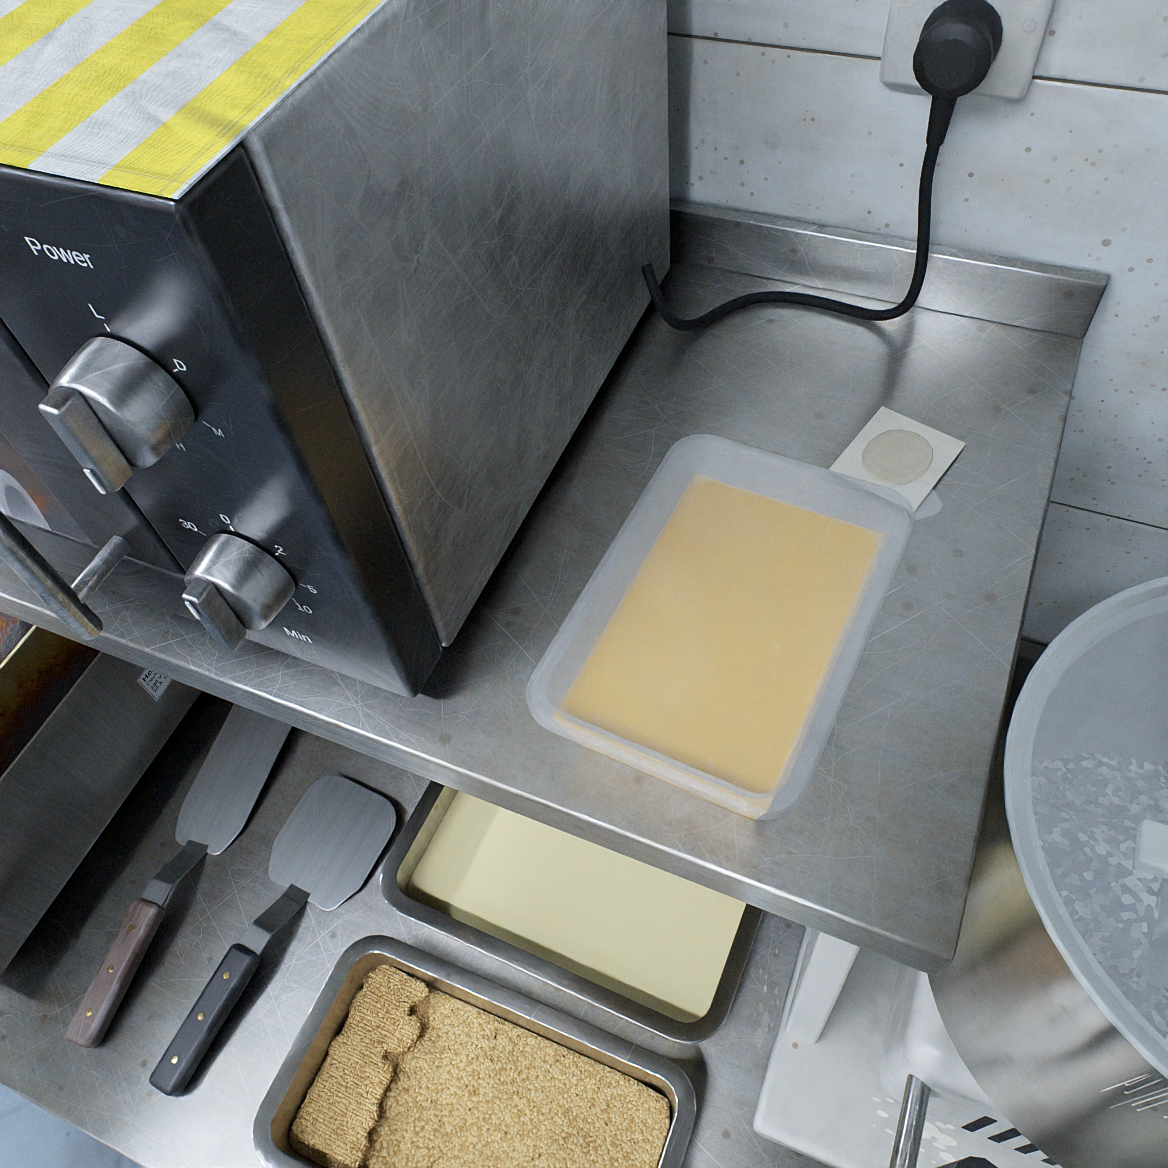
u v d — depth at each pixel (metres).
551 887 0.802
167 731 0.923
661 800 0.430
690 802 0.429
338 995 0.748
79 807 0.841
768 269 0.626
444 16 0.318
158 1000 0.817
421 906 0.769
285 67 0.267
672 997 0.744
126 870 0.887
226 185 0.252
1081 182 0.520
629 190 0.517
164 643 0.503
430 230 0.346
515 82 0.373
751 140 0.578
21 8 0.304
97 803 0.860
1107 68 0.473
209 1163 0.743
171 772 0.941
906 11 0.478
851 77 0.525
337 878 0.860
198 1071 0.782
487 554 0.478
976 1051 0.498
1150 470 0.649
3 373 0.352
